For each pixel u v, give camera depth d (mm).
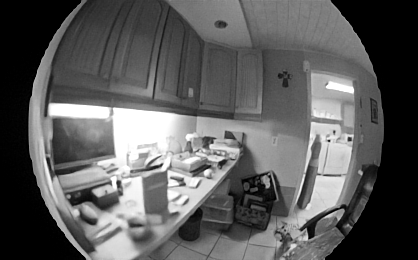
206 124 1991
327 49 1143
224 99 1441
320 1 432
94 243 219
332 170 2608
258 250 951
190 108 1233
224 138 1851
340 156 2510
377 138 802
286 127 1549
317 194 1906
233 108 1487
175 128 1578
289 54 1481
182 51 1004
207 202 1351
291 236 995
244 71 1434
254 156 1720
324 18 648
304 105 1445
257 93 1388
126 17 502
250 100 1420
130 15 514
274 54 1566
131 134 1025
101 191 459
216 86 1398
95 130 635
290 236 959
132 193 620
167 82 898
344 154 2454
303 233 1025
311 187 1526
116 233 324
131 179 776
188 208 571
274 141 1609
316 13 652
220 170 1124
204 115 1384
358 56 784
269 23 1087
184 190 741
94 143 625
